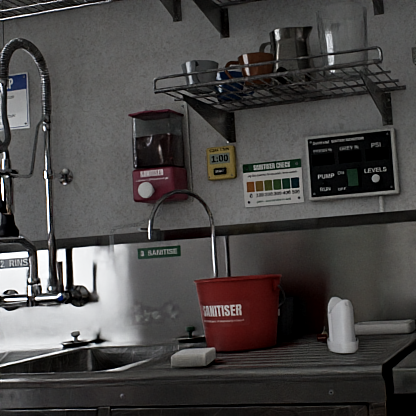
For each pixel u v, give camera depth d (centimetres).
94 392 137.8
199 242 195.7
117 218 207.1
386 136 184.6
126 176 207.2
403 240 181.5
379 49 159.1
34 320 207.3
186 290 195.7
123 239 203.0
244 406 130.5
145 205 205.0
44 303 201.0
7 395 142.7
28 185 215.4
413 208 185.4
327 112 193.0
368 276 183.2
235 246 192.9
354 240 184.7
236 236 193.1
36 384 139.9
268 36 198.8
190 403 132.6
